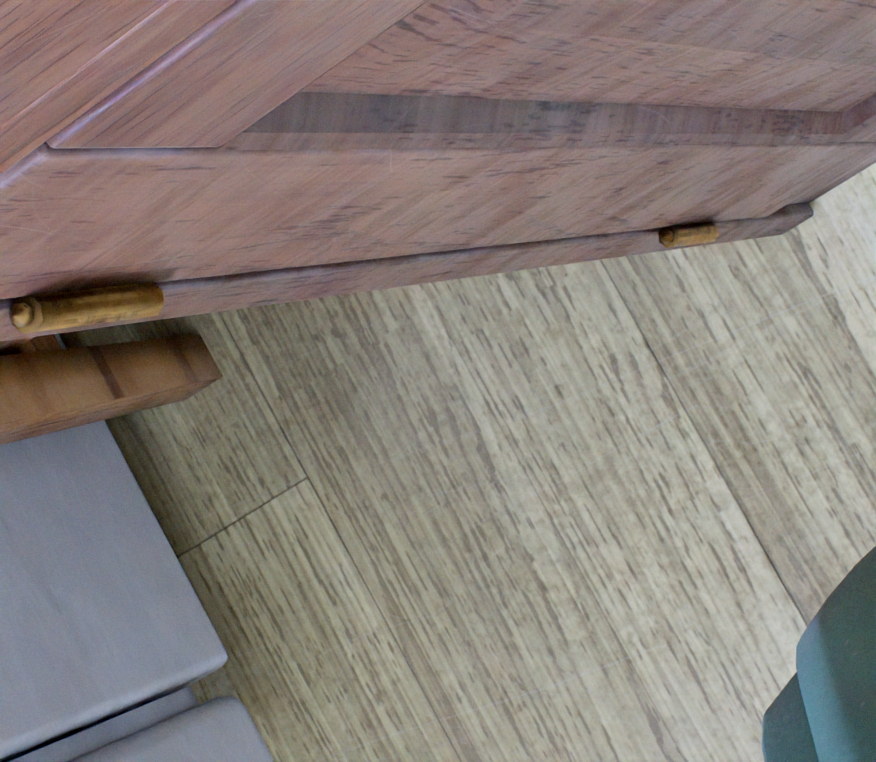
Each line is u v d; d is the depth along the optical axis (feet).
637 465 3.654
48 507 3.640
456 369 3.765
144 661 3.639
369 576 3.865
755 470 3.577
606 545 3.688
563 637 3.733
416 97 1.756
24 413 3.395
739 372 3.572
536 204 2.261
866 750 0.251
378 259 2.145
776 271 3.534
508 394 3.732
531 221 2.333
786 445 3.553
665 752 3.680
